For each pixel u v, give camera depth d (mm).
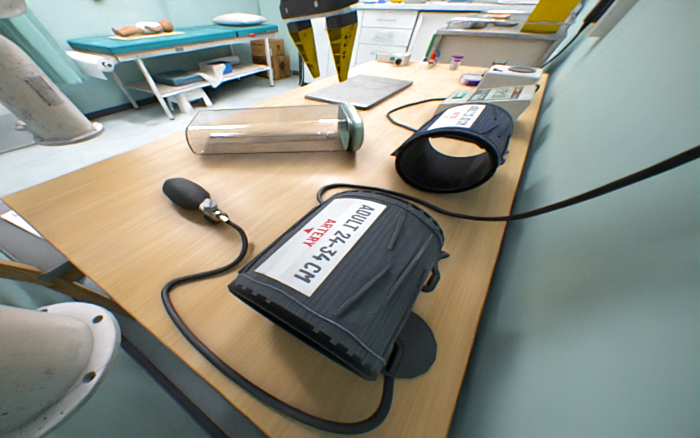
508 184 364
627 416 103
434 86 737
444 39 969
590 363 130
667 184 159
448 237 288
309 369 189
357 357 113
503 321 219
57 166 1645
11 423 149
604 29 546
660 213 150
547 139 446
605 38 539
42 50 1559
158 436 478
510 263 275
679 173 156
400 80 751
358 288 129
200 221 312
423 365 188
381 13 1934
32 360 149
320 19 2197
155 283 246
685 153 115
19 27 1443
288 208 329
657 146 188
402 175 349
